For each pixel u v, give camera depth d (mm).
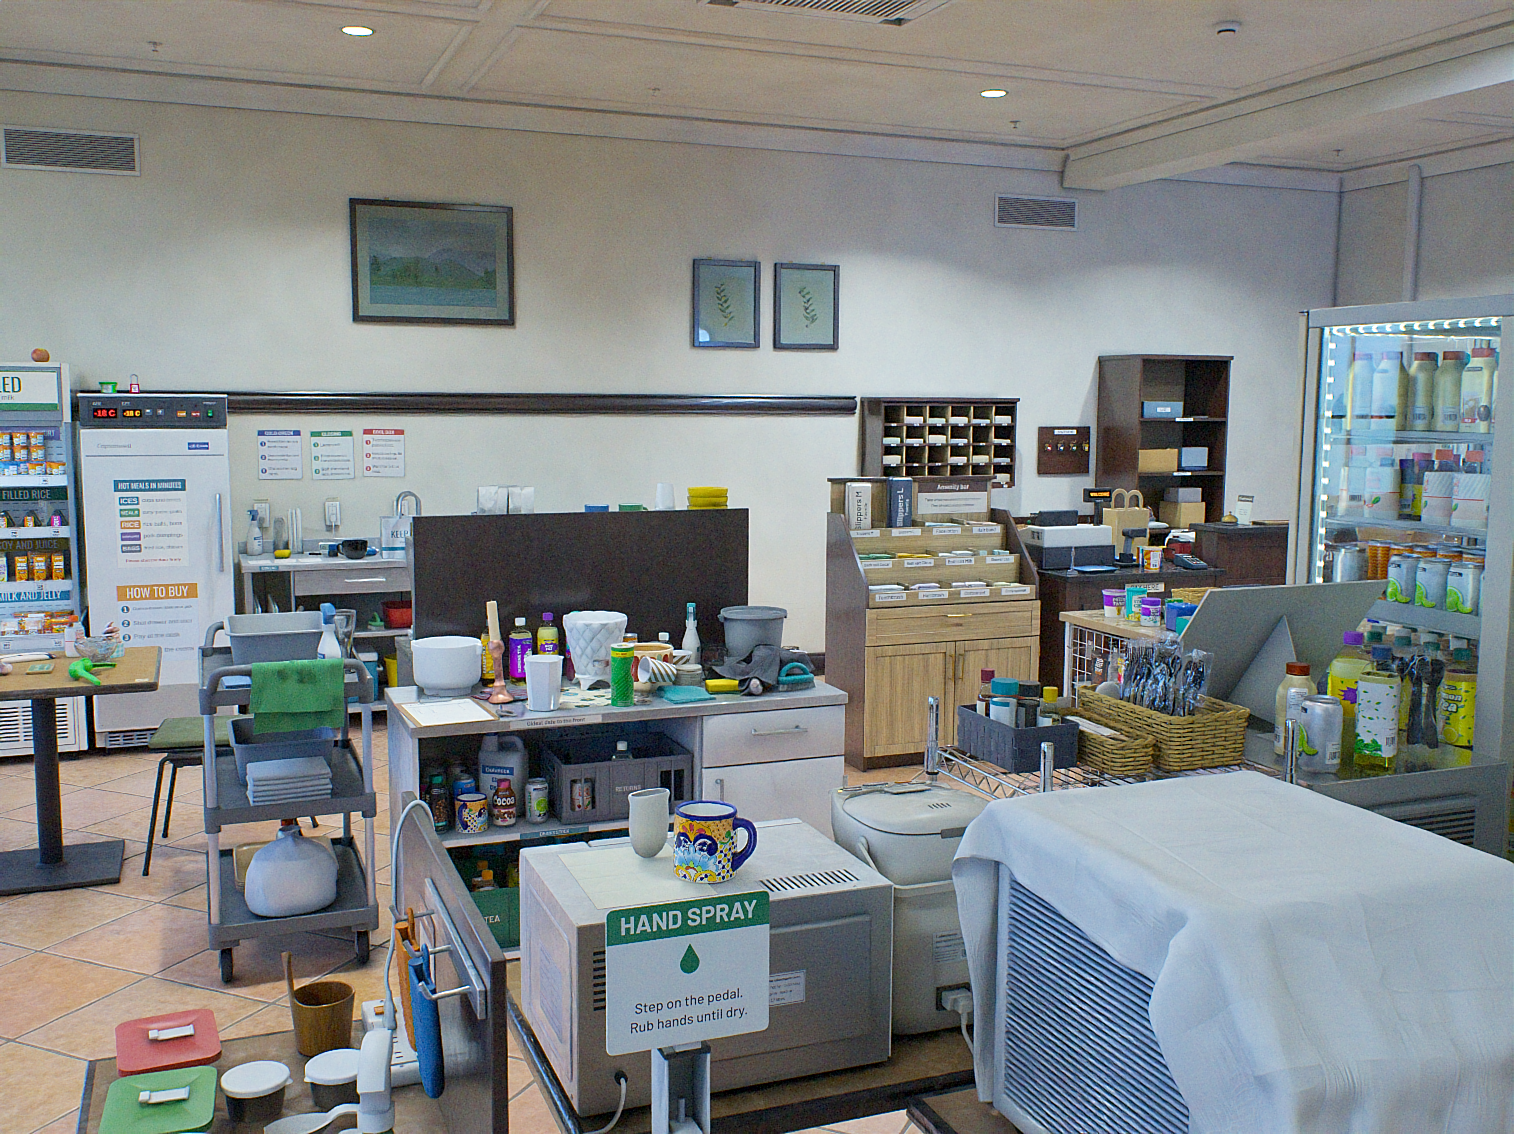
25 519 6493
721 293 8071
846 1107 1924
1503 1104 1444
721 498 4718
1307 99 6883
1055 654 6646
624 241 7842
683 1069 1294
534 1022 2068
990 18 5746
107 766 6374
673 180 7906
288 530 7227
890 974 1991
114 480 6376
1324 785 2271
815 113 7674
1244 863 1588
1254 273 9446
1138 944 1531
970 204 8608
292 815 3990
